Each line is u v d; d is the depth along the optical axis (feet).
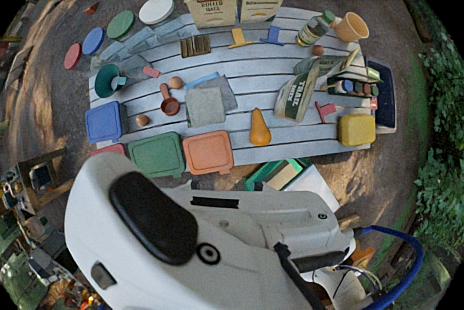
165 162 1.575
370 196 4.539
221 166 1.547
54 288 4.616
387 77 2.547
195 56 1.491
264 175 3.837
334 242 0.313
